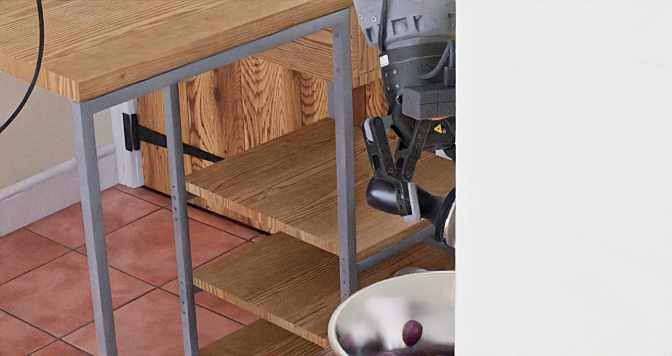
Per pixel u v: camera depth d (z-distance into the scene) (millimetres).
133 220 4090
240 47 2502
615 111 916
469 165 1008
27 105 4000
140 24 2507
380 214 3001
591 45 911
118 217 4108
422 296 1704
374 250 2893
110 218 4104
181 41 2426
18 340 3537
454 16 1510
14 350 3496
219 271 3276
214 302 3676
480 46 968
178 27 2487
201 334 3542
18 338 3545
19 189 4029
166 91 3078
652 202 920
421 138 1506
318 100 3695
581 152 943
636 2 880
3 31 2504
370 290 1679
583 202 955
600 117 925
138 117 4177
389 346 1693
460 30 975
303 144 3318
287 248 3362
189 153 4077
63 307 3673
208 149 4026
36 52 2405
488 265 1026
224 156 3993
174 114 3095
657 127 899
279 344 3367
